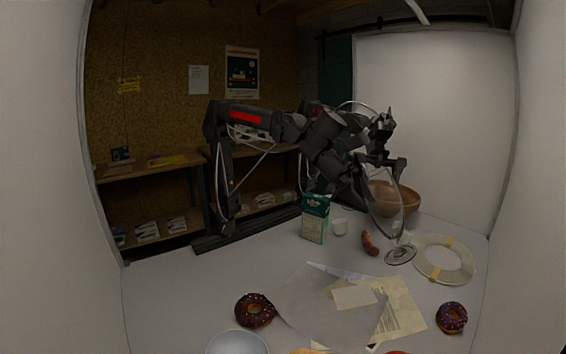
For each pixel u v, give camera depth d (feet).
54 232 0.580
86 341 0.422
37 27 0.307
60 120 0.822
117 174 3.785
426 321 1.074
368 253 2.047
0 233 0.167
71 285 0.565
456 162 2.233
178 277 1.695
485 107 1.716
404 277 1.615
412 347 0.896
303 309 1.419
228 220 2.206
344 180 1.213
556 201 0.338
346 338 1.115
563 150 0.298
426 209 2.720
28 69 0.349
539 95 0.610
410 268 1.714
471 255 1.571
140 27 4.377
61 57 0.708
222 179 2.014
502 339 0.330
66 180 0.873
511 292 0.547
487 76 1.567
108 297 0.996
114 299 1.096
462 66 1.839
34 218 0.422
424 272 1.569
